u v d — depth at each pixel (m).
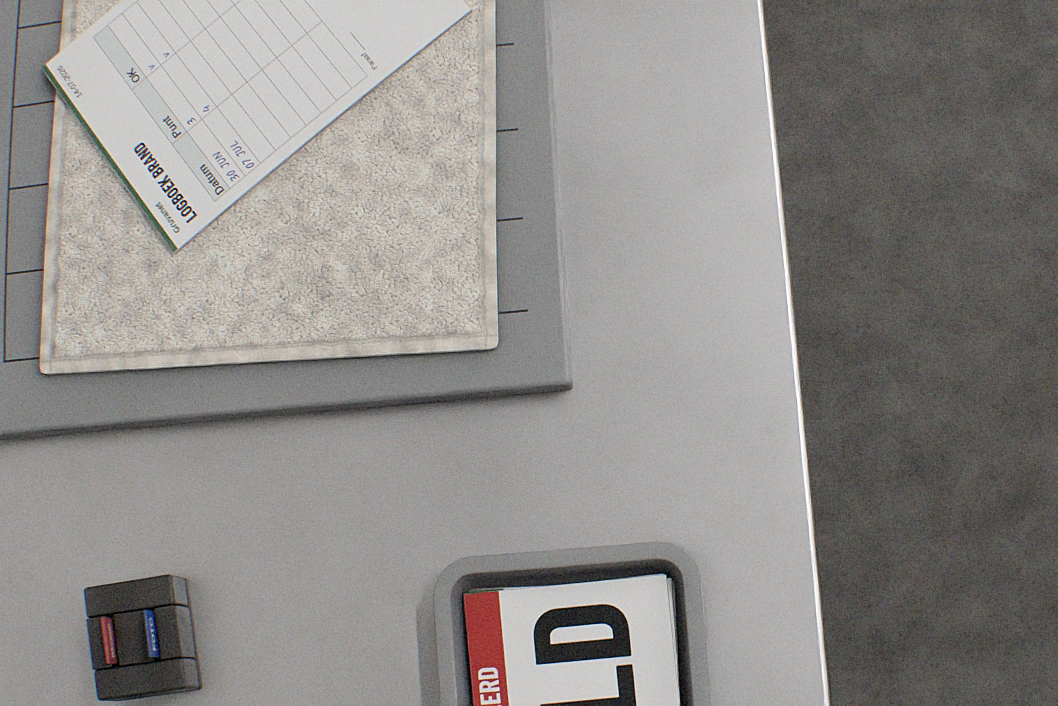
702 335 0.855
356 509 0.838
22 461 0.843
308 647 0.825
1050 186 1.787
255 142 0.848
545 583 0.826
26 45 0.870
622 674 0.811
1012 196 1.785
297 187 0.847
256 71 0.856
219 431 0.846
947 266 1.770
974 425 1.737
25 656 0.823
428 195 0.846
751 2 0.889
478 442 0.844
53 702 0.819
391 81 0.858
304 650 0.825
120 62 0.858
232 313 0.835
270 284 0.838
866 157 1.793
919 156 1.793
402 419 0.847
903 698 1.684
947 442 1.734
